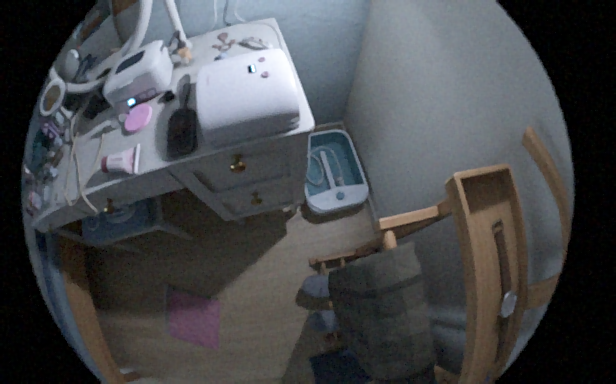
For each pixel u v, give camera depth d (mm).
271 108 408
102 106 482
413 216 381
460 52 345
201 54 542
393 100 713
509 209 225
